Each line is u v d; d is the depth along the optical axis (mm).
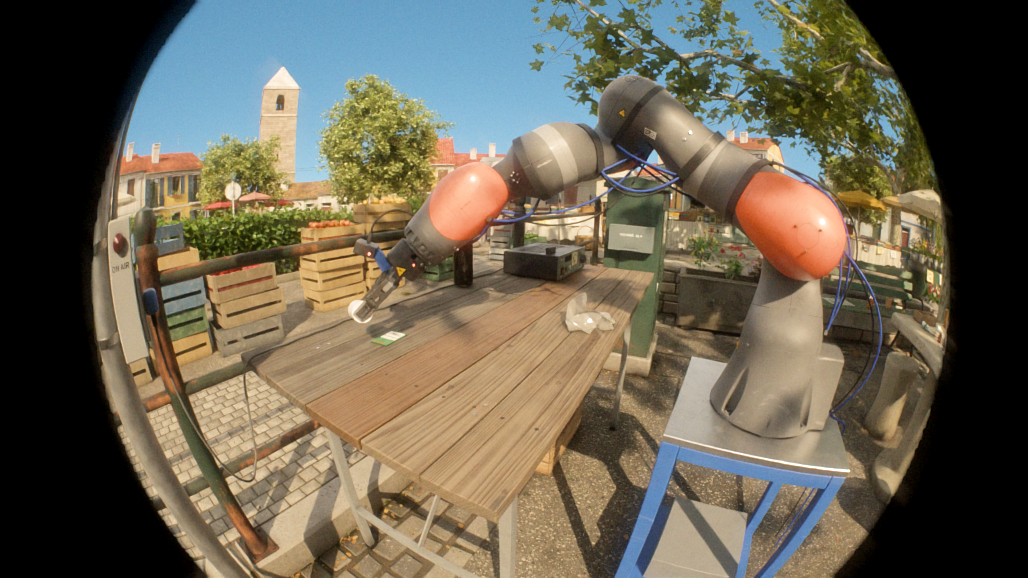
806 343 480
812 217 410
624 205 1988
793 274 478
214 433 1079
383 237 1069
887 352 2095
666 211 2056
